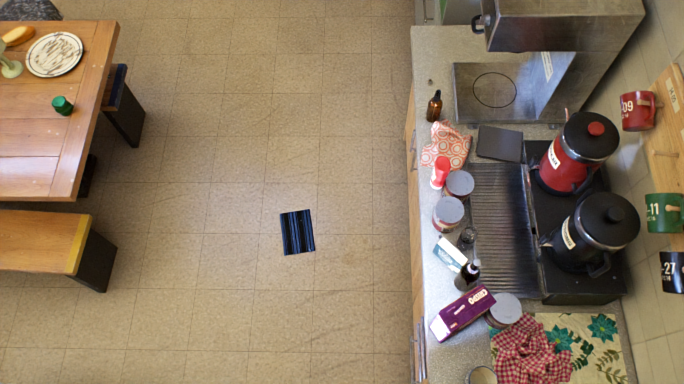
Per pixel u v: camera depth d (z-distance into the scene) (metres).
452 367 1.551
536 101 1.879
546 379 1.514
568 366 1.532
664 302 1.394
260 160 2.928
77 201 2.859
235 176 2.890
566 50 1.528
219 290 2.615
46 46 2.344
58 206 2.850
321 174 2.876
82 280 2.406
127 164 2.948
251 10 3.413
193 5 3.451
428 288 1.656
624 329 1.580
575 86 1.687
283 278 2.630
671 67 1.327
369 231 2.721
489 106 1.906
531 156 1.677
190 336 2.523
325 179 2.861
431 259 1.697
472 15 2.254
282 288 2.608
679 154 1.292
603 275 1.503
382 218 2.750
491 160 1.844
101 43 2.351
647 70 1.480
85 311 2.594
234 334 2.519
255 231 2.745
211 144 2.985
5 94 2.247
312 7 3.405
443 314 1.411
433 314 1.620
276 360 2.460
